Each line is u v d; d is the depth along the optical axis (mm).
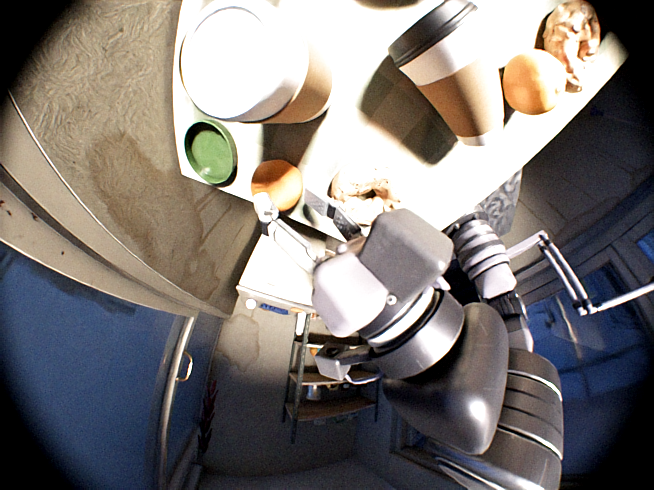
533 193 307
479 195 124
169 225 156
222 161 129
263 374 811
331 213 109
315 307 59
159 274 150
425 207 163
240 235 634
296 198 136
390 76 59
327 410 682
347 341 1353
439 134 88
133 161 52
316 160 134
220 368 669
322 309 52
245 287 695
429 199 152
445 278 2139
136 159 55
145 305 122
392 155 119
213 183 156
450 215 164
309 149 124
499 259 202
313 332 1248
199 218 248
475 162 95
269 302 809
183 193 166
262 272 781
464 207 146
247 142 115
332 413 639
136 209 80
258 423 518
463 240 309
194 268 284
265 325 1069
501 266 198
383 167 111
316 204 116
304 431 599
